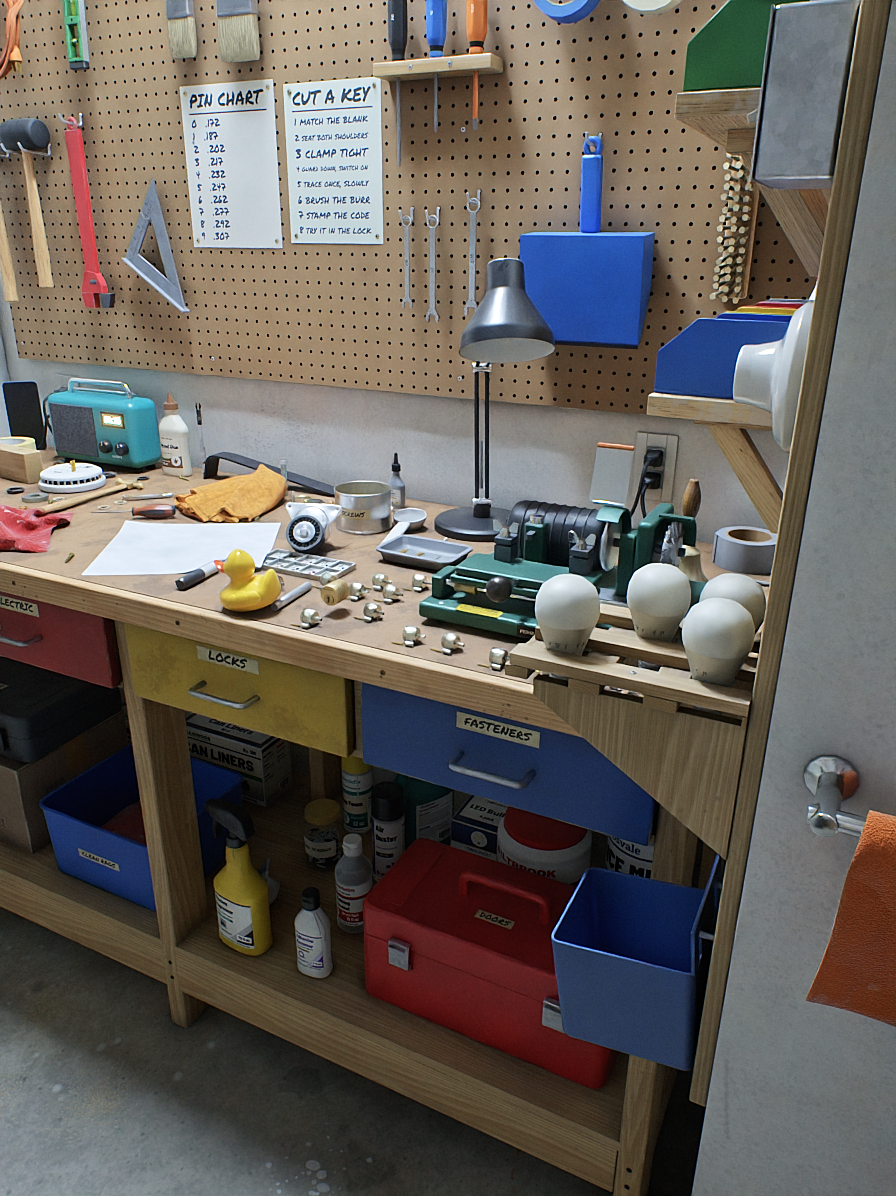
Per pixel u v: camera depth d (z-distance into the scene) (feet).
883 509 2.022
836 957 2.173
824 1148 2.694
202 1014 5.439
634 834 3.338
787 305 3.492
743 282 4.265
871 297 1.894
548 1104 4.175
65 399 6.244
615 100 4.304
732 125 2.530
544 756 3.406
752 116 2.082
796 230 2.632
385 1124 4.770
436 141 4.764
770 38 1.889
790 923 2.488
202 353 5.953
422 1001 4.580
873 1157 2.624
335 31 4.813
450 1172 4.526
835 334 1.964
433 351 5.183
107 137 5.717
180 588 4.101
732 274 4.184
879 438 1.977
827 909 2.422
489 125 4.611
